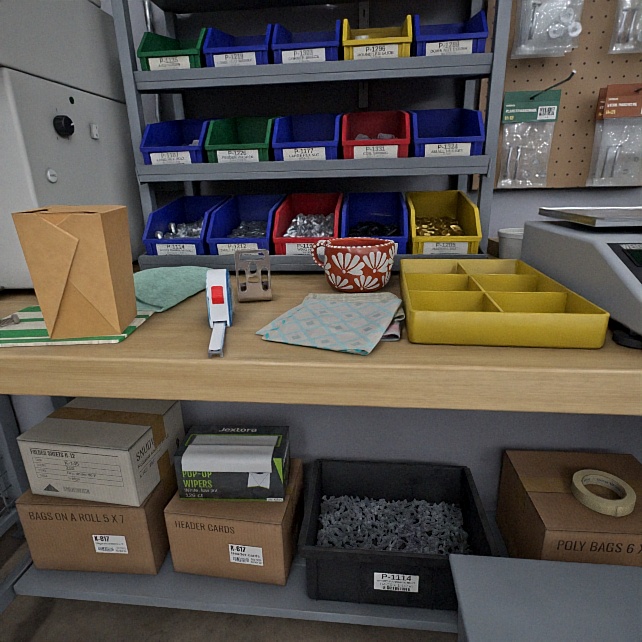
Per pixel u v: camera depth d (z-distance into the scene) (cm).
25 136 55.9
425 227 79.5
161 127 78.3
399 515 107.8
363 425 114.8
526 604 64.5
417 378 37.3
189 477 94.3
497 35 64.1
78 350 42.0
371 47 67.1
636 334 39.7
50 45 60.1
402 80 87.9
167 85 71.8
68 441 90.0
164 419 100.5
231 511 92.7
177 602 92.6
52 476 93.4
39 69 58.1
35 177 57.7
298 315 47.6
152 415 99.1
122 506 92.4
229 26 88.1
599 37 80.1
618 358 37.4
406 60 66.7
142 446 92.0
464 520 107.2
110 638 103.6
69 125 61.8
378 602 89.8
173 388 40.3
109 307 43.7
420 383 37.4
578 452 103.4
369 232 81.8
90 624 107.0
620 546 81.4
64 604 112.3
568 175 88.1
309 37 82.7
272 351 40.7
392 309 45.6
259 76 69.8
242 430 101.7
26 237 39.7
